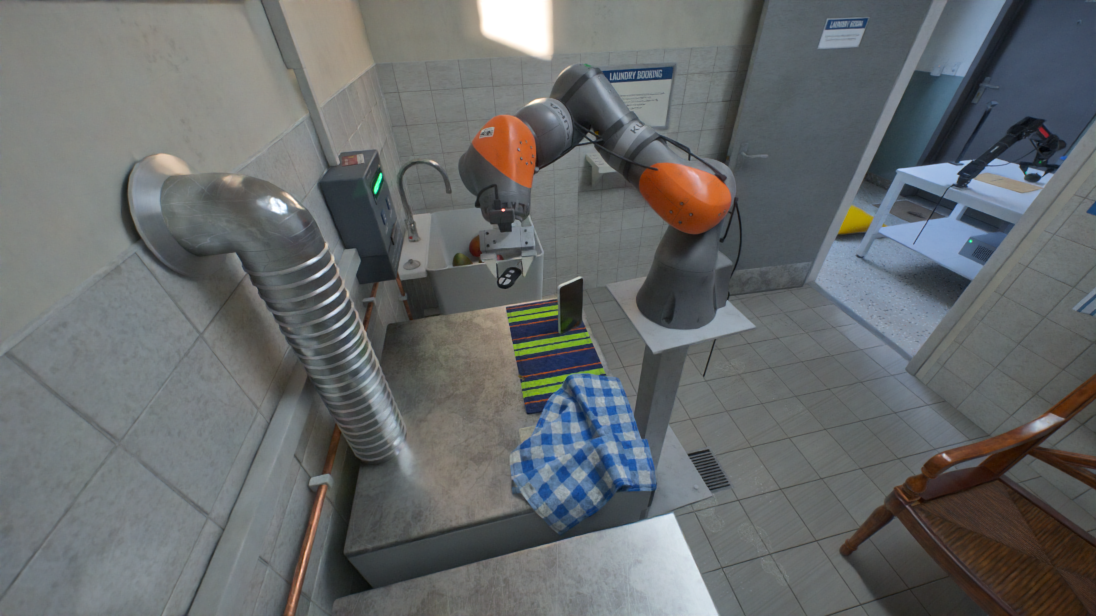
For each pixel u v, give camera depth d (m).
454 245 2.089
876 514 1.275
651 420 1.466
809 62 1.882
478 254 2.031
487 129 0.736
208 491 0.461
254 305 0.603
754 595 1.367
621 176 2.386
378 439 0.731
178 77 0.524
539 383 0.920
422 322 1.116
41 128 0.346
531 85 1.983
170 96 0.505
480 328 1.090
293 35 0.837
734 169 2.154
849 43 1.859
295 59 0.851
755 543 1.496
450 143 2.060
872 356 2.257
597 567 0.622
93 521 0.334
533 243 0.751
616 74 2.030
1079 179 1.455
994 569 1.024
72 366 0.336
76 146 0.374
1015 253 1.659
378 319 1.234
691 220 0.899
